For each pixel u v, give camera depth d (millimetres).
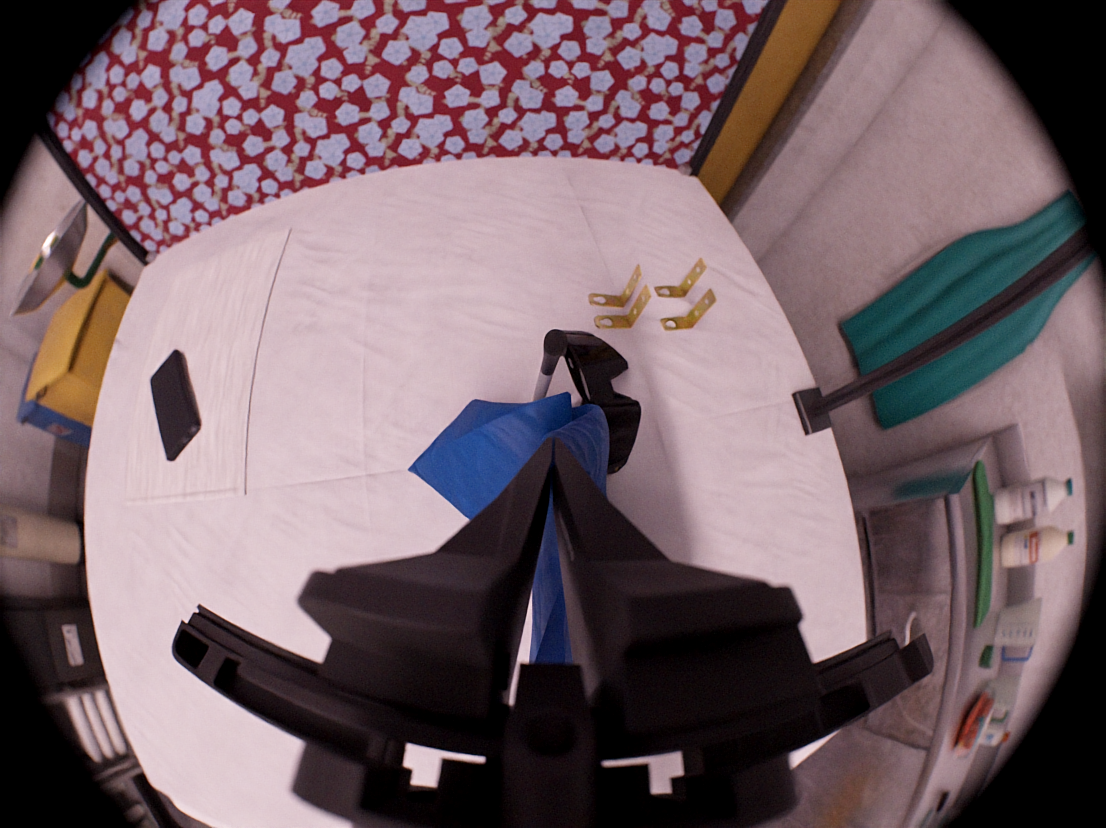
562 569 88
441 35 231
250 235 350
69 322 308
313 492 260
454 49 256
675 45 264
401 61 252
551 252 381
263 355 295
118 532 186
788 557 291
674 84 332
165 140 166
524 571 68
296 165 341
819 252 914
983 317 109
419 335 324
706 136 422
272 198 374
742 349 372
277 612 216
